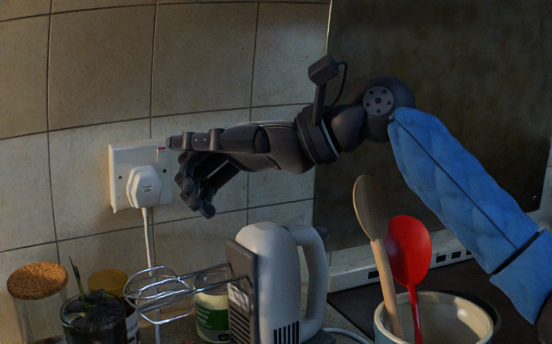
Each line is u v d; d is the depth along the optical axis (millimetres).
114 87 666
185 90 736
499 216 595
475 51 1036
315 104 579
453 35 992
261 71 801
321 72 542
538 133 1222
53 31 578
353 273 982
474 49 1030
